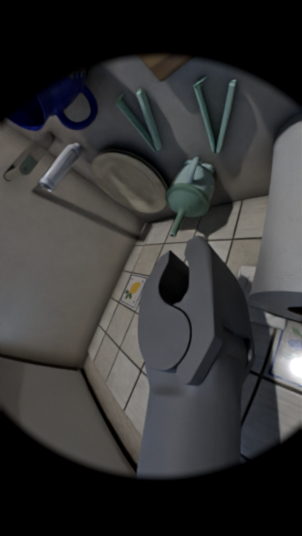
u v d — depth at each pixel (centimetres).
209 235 34.0
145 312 12.7
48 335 42.4
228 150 22.9
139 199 44.0
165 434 6.9
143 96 18.2
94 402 34.7
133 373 31.4
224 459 5.8
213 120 19.3
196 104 17.9
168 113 20.6
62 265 44.3
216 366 8.2
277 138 16.5
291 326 17.0
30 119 16.7
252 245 25.7
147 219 57.5
